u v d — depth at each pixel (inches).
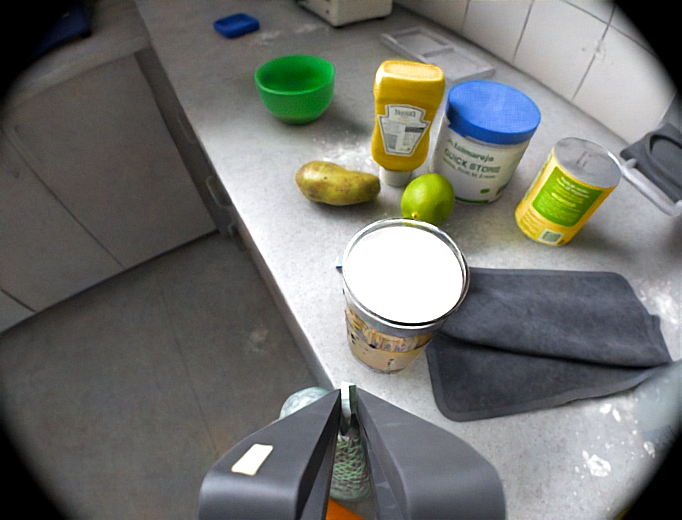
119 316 51.20
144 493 37.80
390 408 4.13
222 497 2.31
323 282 13.98
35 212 36.24
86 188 38.12
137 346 48.52
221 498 2.31
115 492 37.58
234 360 47.51
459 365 11.95
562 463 10.09
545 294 13.24
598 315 12.52
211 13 31.06
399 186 16.90
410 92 12.46
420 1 28.91
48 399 43.62
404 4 30.72
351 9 26.44
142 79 32.78
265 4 31.85
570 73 20.56
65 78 27.72
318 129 19.63
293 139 19.14
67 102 30.06
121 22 31.82
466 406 11.12
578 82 20.37
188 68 24.39
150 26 30.17
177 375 46.25
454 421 10.91
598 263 14.38
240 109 20.94
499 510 2.23
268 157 18.31
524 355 12.07
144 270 55.91
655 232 15.39
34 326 49.96
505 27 23.06
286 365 47.10
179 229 51.26
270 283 35.81
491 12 23.38
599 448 10.24
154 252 51.94
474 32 25.69
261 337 49.38
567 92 21.43
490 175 14.50
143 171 40.88
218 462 2.62
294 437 3.25
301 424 3.63
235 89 22.33
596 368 11.69
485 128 12.68
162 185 43.93
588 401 11.15
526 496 9.62
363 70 23.51
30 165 32.12
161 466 39.69
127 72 31.42
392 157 15.36
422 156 15.15
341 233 15.39
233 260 56.88
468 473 2.41
